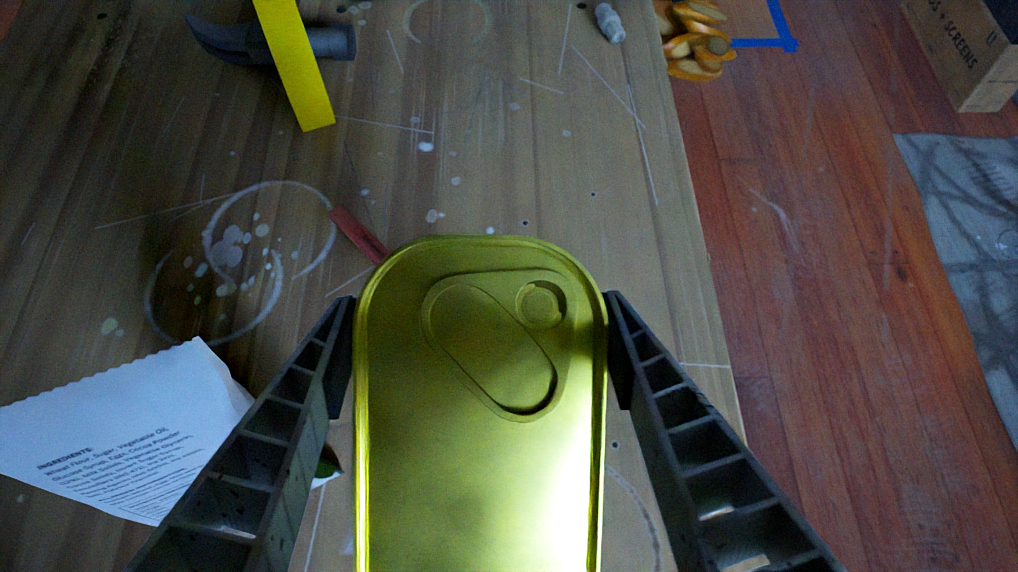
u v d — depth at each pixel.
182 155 0.466
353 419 0.143
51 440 0.189
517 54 0.522
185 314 0.400
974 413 1.197
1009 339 1.270
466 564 0.150
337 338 0.137
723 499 0.109
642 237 0.431
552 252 0.144
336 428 0.364
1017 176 1.487
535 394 0.147
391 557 0.149
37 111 0.489
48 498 0.343
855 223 1.418
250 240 0.429
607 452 0.358
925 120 1.579
